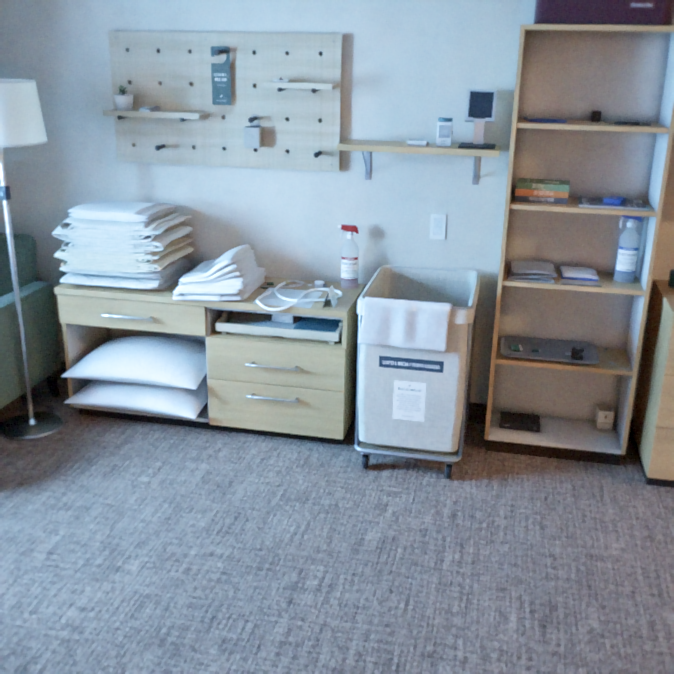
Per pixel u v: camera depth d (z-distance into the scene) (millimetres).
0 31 3853
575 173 3471
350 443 3741
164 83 3724
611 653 2457
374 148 3437
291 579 2773
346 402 3640
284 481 3401
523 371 3801
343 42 3538
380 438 3406
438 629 2546
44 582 2734
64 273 4197
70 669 2355
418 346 3203
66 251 3639
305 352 3544
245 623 2557
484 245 3690
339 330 3551
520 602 2678
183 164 3871
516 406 3864
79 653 2418
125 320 3683
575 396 3786
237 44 3598
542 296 3670
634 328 3469
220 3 3596
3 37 3860
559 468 3549
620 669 2394
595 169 3449
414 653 2442
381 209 3738
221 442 3728
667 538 3048
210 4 3607
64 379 4391
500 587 2751
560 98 3389
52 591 2690
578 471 3527
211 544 2960
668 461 3300
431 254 3755
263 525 3084
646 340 3625
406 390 3301
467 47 3438
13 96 3229
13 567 2810
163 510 3172
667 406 3229
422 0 3416
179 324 3631
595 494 3345
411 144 3455
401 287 3770
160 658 2404
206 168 3853
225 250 3966
